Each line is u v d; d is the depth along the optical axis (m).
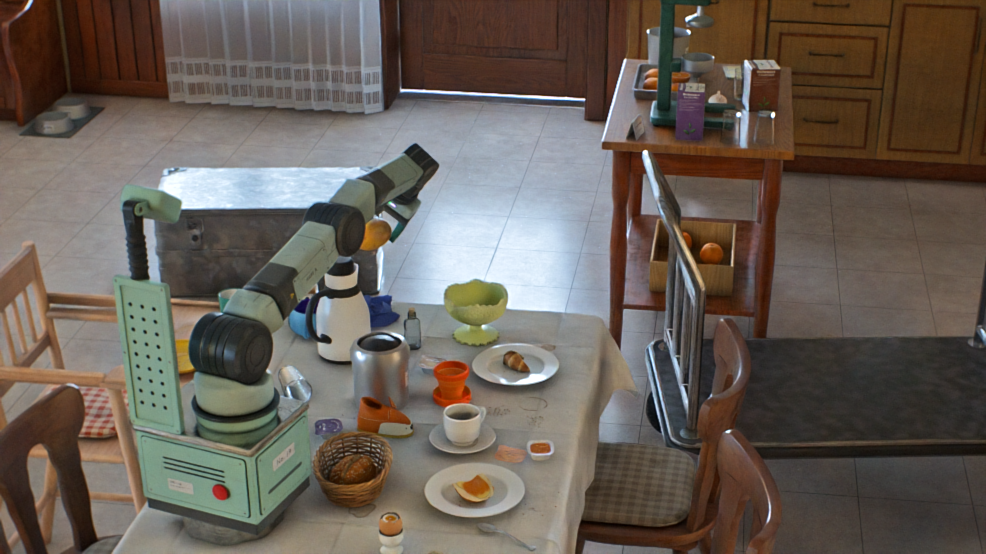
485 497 3.161
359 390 3.489
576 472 3.422
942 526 4.519
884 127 6.831
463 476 3.252
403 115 7.615
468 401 3.552
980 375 4.717
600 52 7.436
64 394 3.426
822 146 6.893
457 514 3.112
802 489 4.681
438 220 6.459
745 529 4.486
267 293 2.966
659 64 5.074
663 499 3.722
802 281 5.997
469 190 6.762
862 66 6.716
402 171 3.319
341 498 3.142
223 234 5.666
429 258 6.119
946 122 6.788
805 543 4.429
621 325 5.313
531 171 6.978
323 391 3.587
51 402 3.404
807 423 4.437
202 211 5.610
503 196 6.708
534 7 7.673
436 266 6.054
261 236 5.679
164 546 3.031
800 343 4.880
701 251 5.524
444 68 7.857
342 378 3.645
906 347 4.871
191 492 2.979
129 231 2.769
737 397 3.522
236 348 2.864
